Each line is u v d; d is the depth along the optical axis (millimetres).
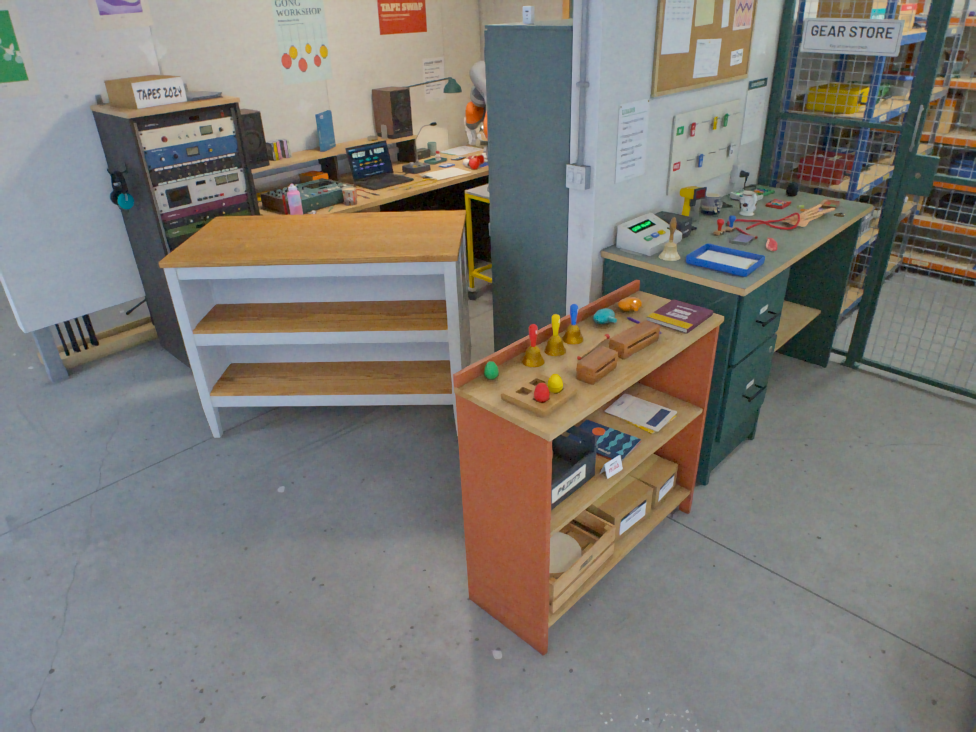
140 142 3151
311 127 4309
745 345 2526
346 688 2007
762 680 1984
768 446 2998
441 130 5092
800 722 1863
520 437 1751
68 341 4154
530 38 2473
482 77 3986
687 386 2400
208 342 2923
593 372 1837
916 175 3026
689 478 2554
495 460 1871
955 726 1827
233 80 3852
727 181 3320
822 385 3435
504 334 3214
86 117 3375
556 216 2711
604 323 2159
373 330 2869
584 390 1834
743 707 1911
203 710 1950
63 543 2578
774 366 3620
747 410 2794
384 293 3096
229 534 2605
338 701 1969
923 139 4335
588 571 2181
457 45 4935
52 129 3284
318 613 2258
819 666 2017
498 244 3010
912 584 2278
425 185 4226
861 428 3094
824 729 1841
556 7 4495
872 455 2914
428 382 3080
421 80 4807
